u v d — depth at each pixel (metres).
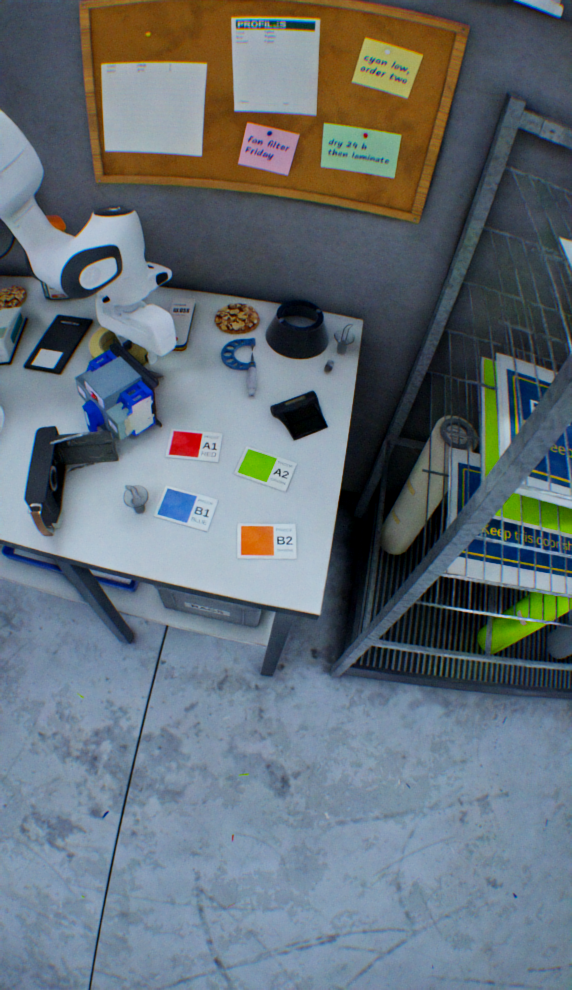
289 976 1.173
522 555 1.061
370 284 1.135
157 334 0.913
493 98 0.672
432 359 1.295
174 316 1.157
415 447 1.572
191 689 1.654
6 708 1.552
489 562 1.049
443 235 0.975
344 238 1.040
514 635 1.438
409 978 1.163
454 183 0.860
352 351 1.164
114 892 1.289
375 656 1.607
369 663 1.698
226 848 1.407
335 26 0.610
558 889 1.312
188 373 1.103
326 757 1.574
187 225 1.074
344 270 1.116
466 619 1.725
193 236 1.100
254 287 1.208
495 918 1.275
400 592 0.994
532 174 0.787
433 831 1.456
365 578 1.839
